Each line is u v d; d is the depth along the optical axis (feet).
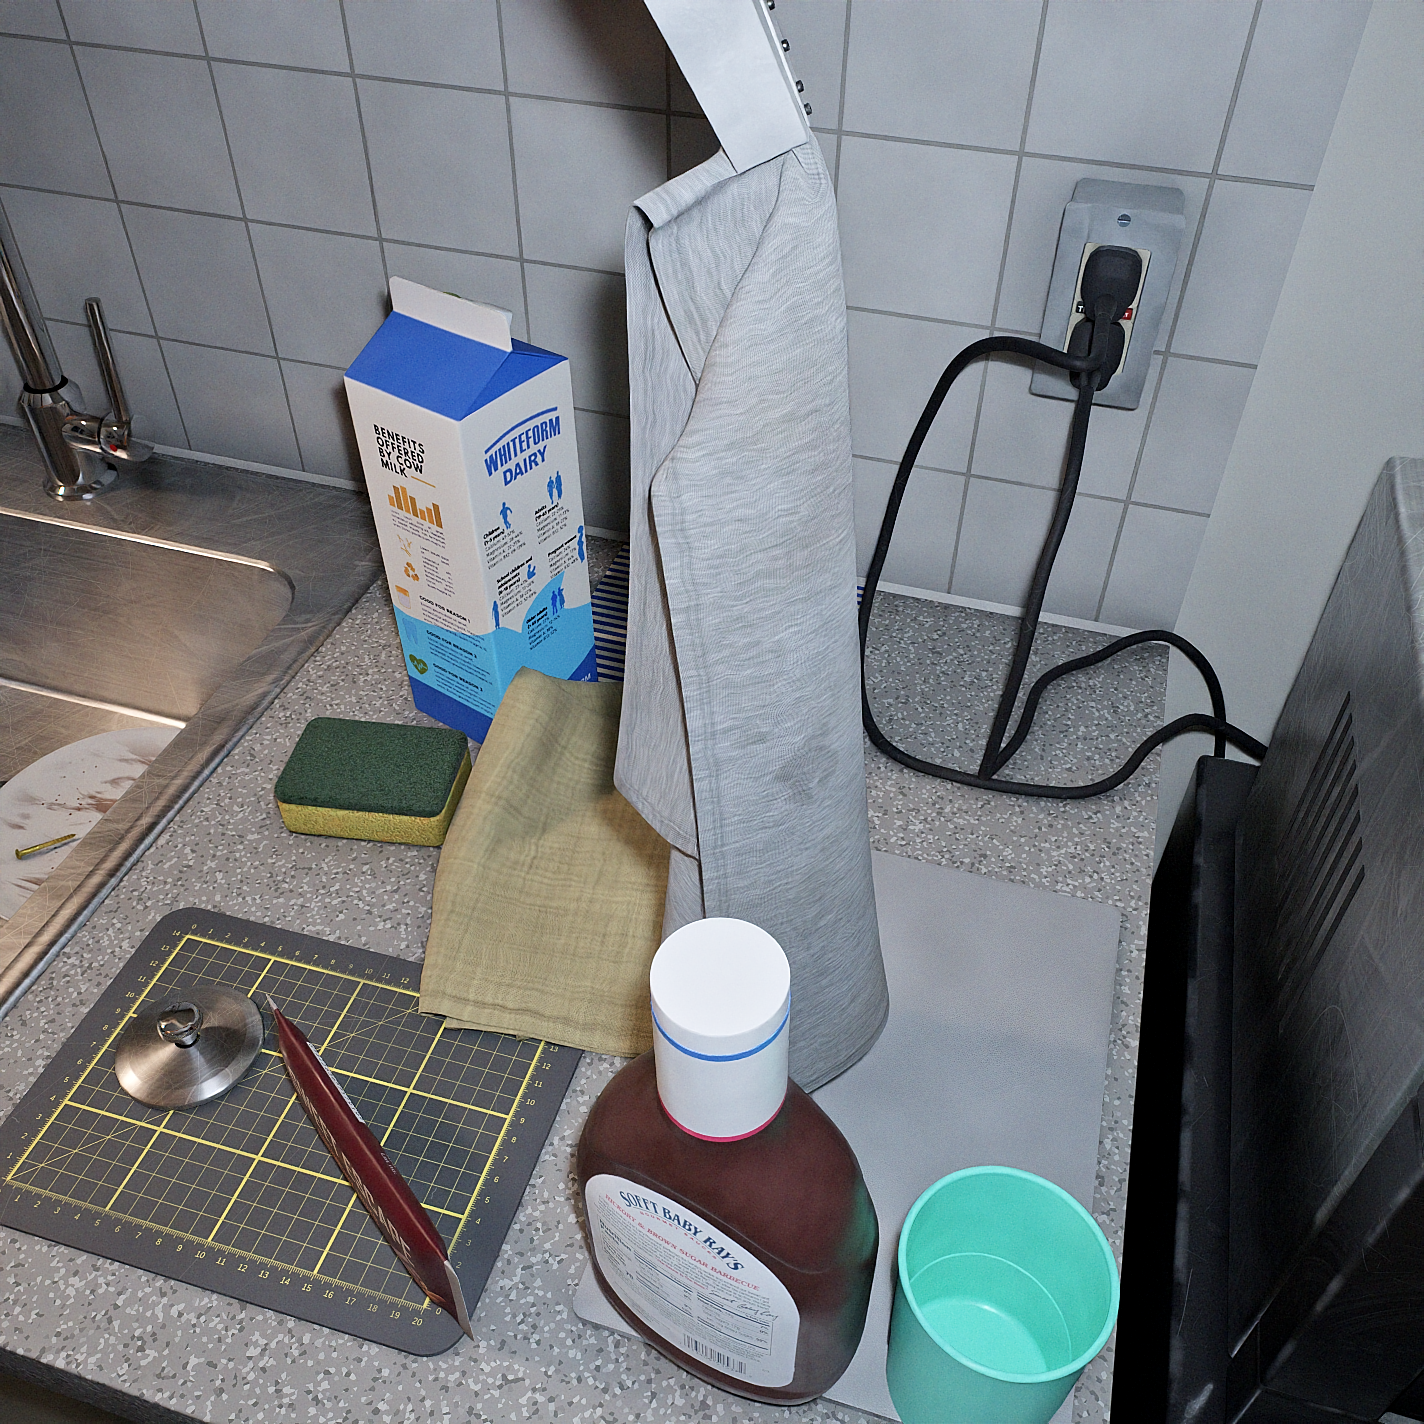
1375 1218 1.407
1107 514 2.695
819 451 1.175
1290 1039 1.893
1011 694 2.244
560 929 2.202
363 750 2.410
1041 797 2.492
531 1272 1.798
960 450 2.699
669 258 1.090
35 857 3.046
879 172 2.383
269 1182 1.881
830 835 1.489
